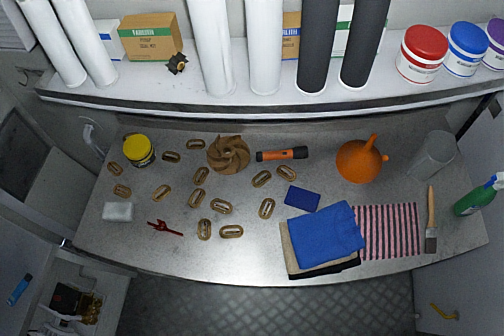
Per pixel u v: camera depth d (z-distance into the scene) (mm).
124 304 908
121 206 701
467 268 415
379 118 776
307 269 468
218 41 451
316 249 508
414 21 574
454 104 720
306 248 514
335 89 489
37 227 1084
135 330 769
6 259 540
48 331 544
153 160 851
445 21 553
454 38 415
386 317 593
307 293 863
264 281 480
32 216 973
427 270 636
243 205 689
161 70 624
